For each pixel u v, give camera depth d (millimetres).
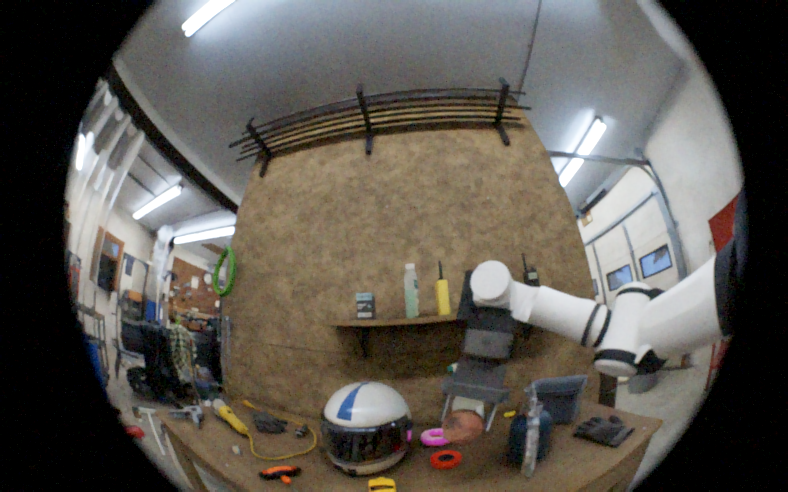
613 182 2032
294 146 1228
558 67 975
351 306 828
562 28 673
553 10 573
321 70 1066
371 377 712
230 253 899
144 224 2189
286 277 894
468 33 880
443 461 338
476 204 955
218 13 399
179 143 1114
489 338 305
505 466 267
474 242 889
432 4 712
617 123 1280
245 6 461
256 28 640
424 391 676
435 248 894
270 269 915
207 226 2714
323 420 626
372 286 854
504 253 858
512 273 823
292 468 244
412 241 913
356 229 956
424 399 663
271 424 462
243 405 558
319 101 1294
